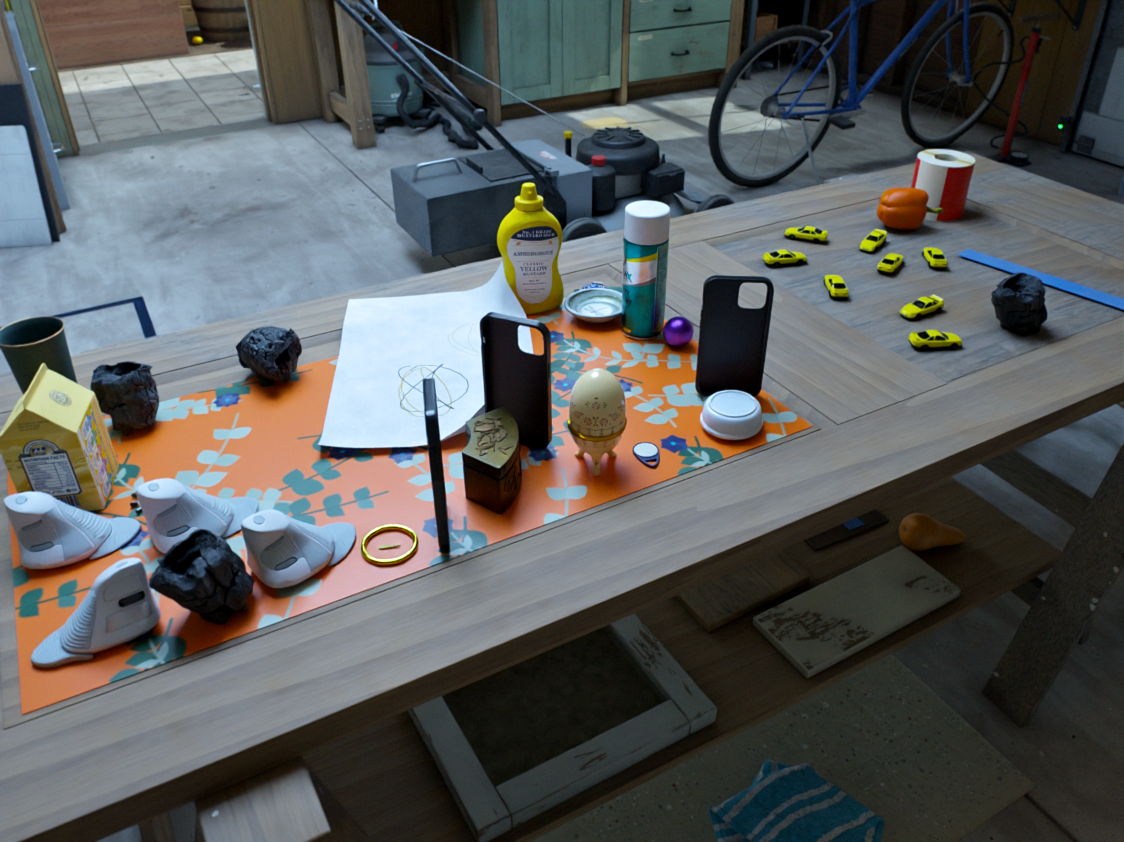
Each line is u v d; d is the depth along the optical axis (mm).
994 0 4443
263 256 3329
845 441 1071
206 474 1042
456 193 2902
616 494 1006
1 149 3297
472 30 4686
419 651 808
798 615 1459
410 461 1060
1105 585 1459
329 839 706
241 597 841
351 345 1288
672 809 1471
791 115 3663
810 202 1721
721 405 1093
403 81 4418
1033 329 1302
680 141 4438
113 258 3329
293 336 1191
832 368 1211
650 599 893
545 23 4539
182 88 5411
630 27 4771
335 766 1255
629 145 3223
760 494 990
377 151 4348
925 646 1753
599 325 1335
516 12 4439
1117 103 4007
